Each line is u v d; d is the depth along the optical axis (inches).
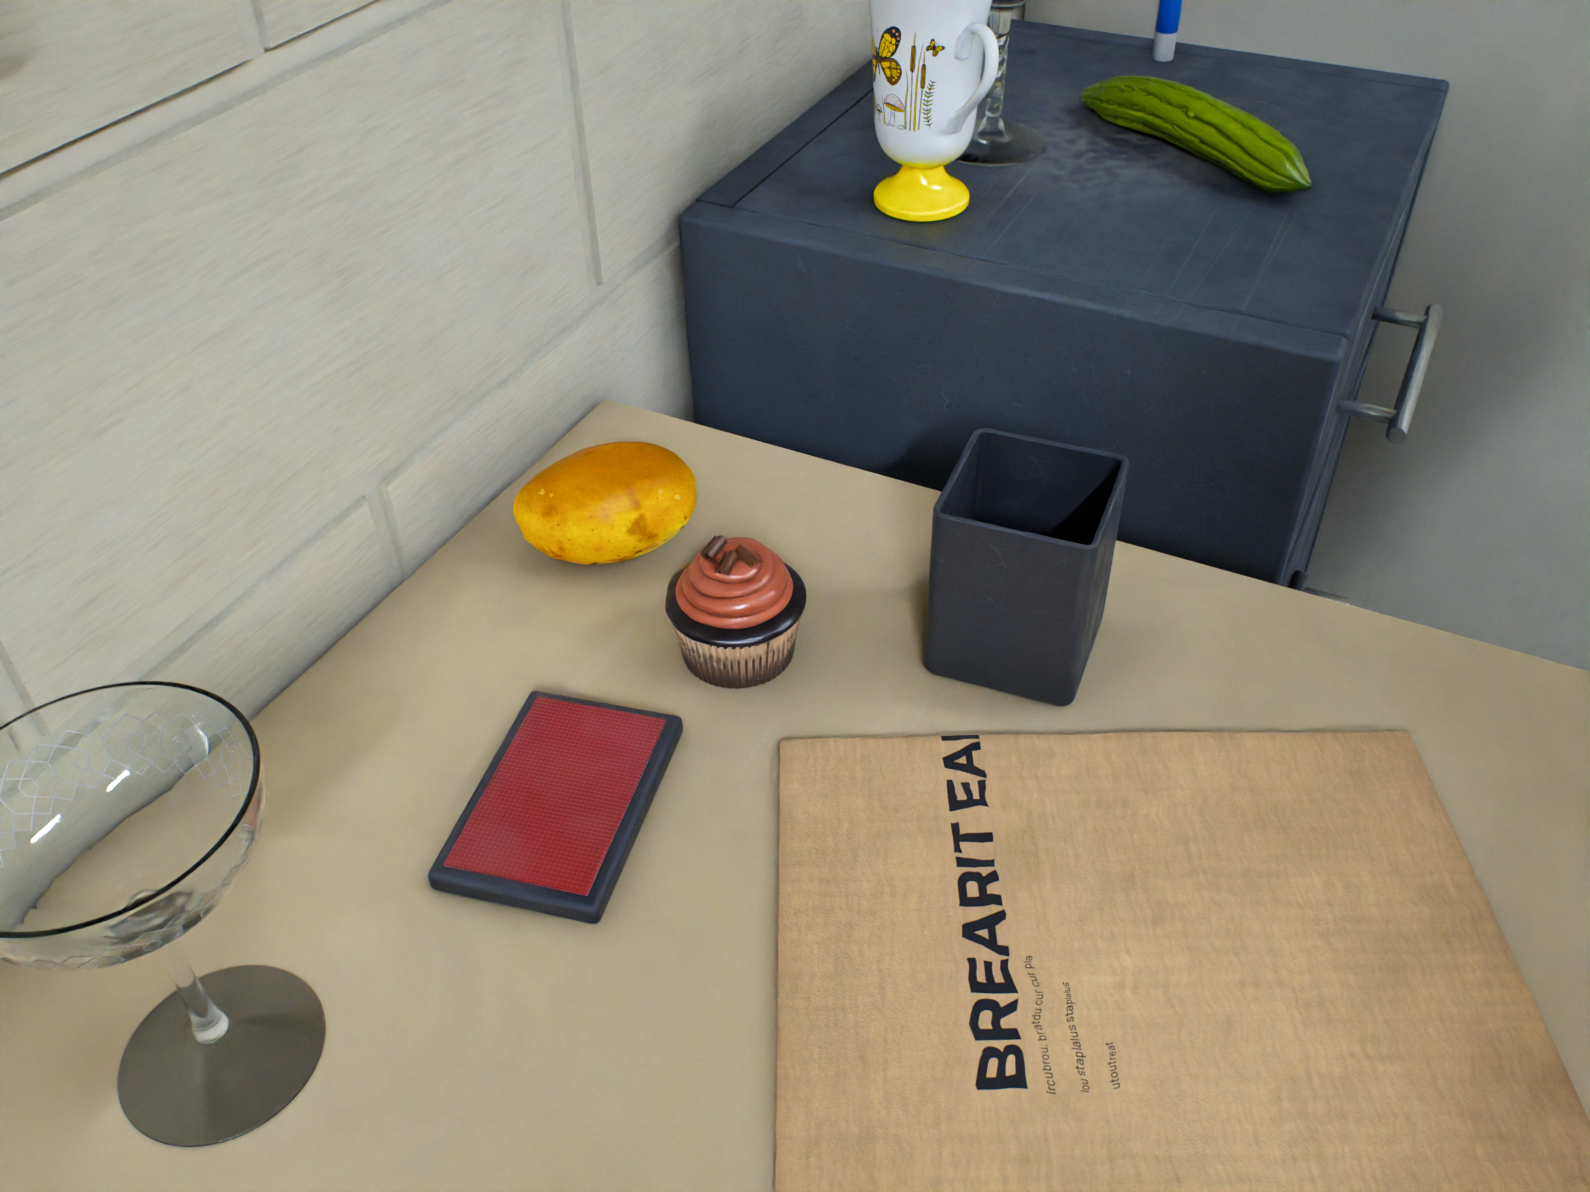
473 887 21.62
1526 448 53.46
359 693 25.50
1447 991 20.04
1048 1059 19.33
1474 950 20.55
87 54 18.65
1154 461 31.15
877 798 23.08
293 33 21.72
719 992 20.51
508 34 26.33
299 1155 18.73
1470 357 52.38
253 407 23.18
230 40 20.65
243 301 22.33
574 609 27.16
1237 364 28.80
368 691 25.54
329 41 22.59
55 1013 20.49
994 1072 19.22
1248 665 25.53
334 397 24.88
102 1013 20.48
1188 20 49.88
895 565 27.96
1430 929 20.85
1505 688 24.93
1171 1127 18.56
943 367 32.30
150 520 21.90
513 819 22.48
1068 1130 18.53
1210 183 33.93
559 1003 20.43
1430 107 37.21
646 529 27.01
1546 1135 18.36
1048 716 24.66
